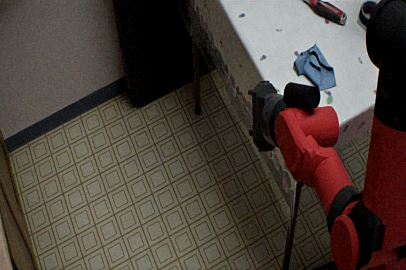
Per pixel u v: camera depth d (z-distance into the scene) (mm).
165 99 2430
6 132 2276
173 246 2128
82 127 2383
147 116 2395
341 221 977
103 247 2136
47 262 2114
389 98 864
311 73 1489
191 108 2404
